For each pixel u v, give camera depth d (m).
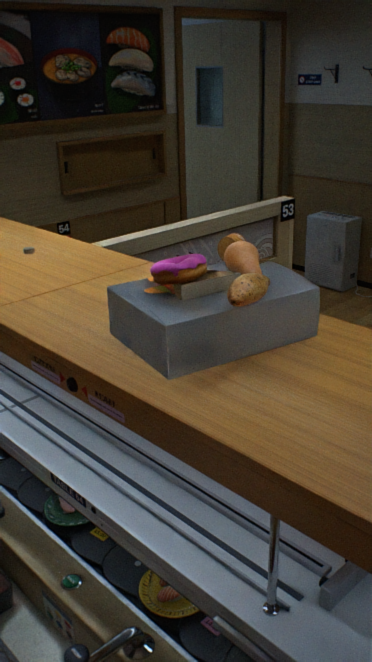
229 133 5.618
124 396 1.031
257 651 0.857
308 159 5.289
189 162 6.098
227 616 0.905
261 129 5.559
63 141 3.858
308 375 1.056
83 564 1.312
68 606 1.203
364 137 4.849
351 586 0.944
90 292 1.473
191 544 1.054
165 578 1.007
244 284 1.057
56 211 3.974
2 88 3.495
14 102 3.568
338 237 4.972
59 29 3.635
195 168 6.062
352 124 4.892
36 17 3.518
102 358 1.139
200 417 0.941
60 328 1.275
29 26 3.504
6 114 3.554
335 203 5.200
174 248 2.303
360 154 4.918
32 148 3.740
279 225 2.661
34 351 1.231
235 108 5.483
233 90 5.440
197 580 0.979
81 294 1.461
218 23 5.344
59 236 1.968
